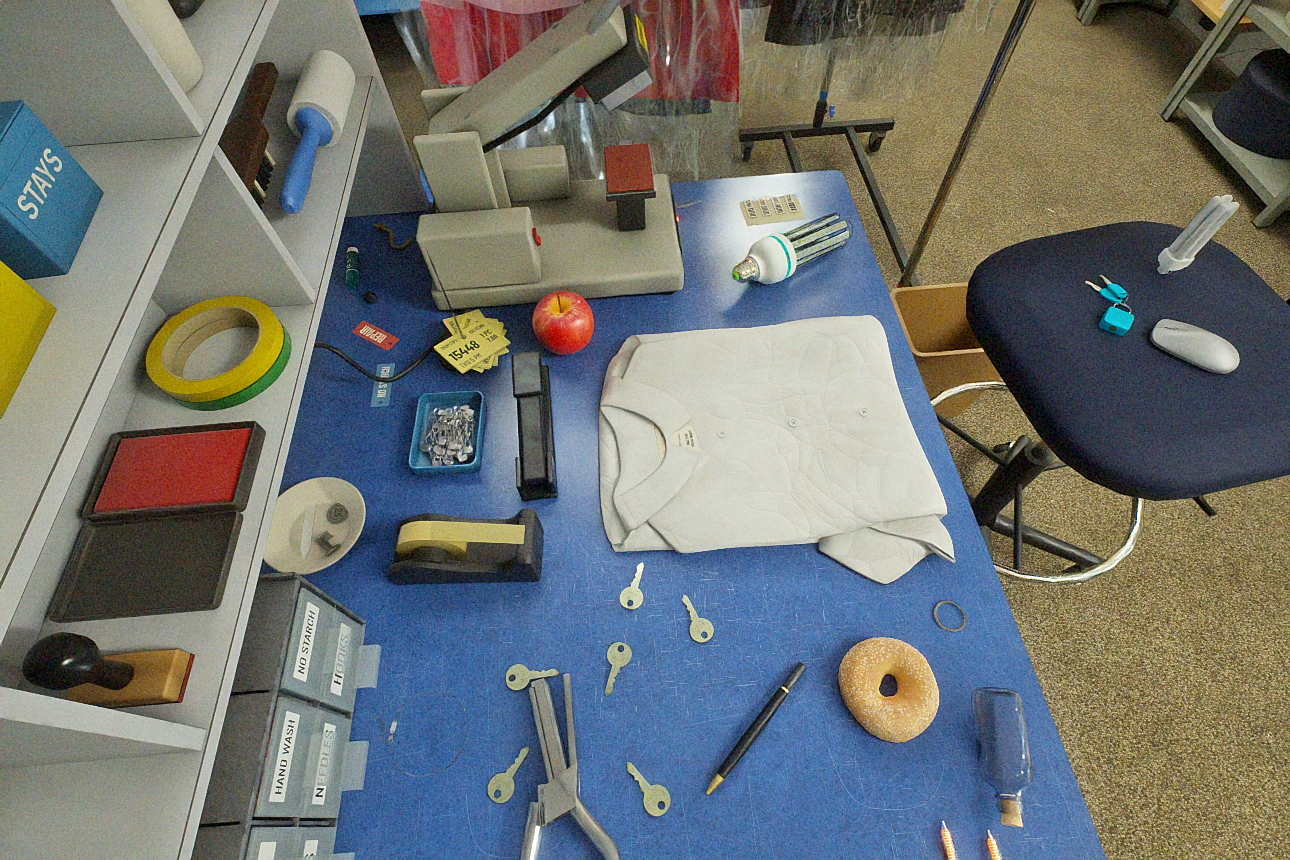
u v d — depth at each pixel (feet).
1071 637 4.684
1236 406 2.765
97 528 1.529
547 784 1.729
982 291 3.197
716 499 2.183
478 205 2.467
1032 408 2.922
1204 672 4.531
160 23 1.424
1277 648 4.599
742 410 2.378
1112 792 4.169
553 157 2.762
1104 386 2.840
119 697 1.280
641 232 2.761
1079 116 7.911
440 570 2.005
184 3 1.686
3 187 1.110
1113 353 2.933
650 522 2.155
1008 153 7.583
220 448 1.596
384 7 8.332
